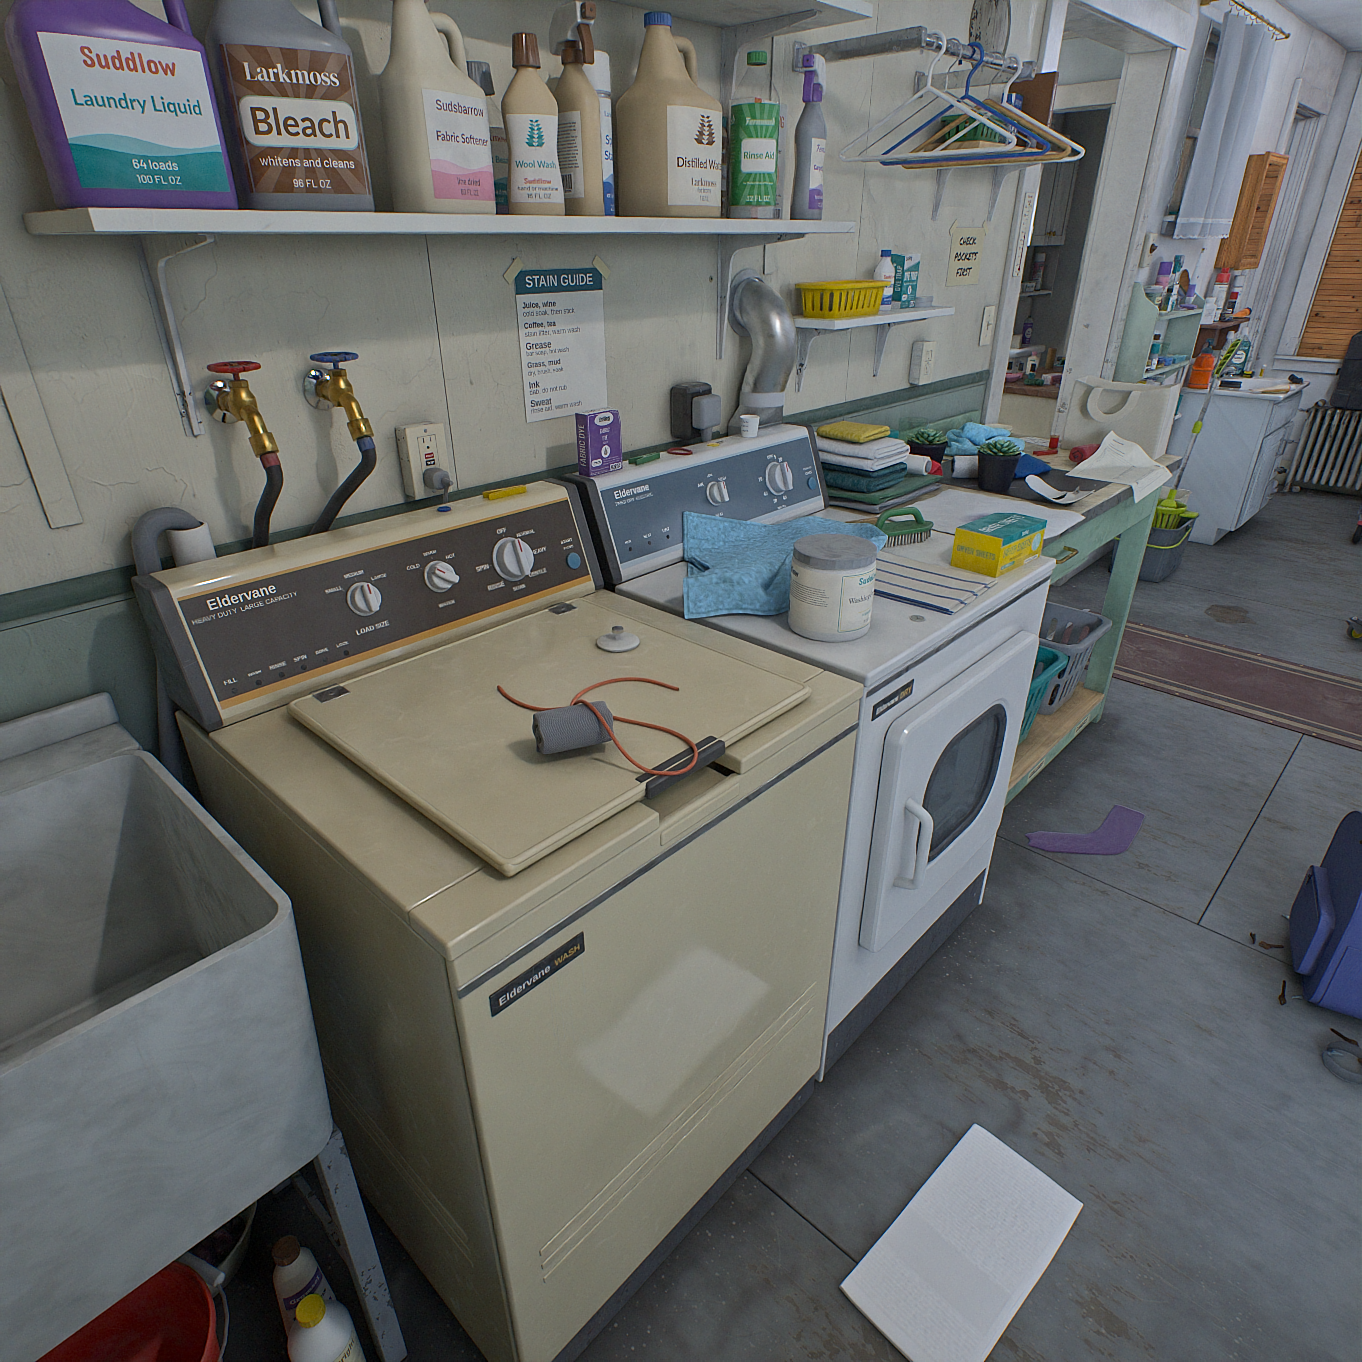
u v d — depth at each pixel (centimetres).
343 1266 137.4
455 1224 107.1
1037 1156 153.2
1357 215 496.9
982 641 151.6
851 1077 167.8
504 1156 92.4
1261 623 363.2
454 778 95.3
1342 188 495.6
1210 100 334.1
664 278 167.8
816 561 126.3
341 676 119.8
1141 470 233.0
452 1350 126.9
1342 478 527.6
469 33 125.5
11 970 108.0
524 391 152.2
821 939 137.7
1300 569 421.7
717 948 112.8
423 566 128.3
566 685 115.0
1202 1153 153.5
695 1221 138.9
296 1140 94.6
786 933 127.1
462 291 137.7
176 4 90.2
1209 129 338.2
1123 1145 154.9
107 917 114.8
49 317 100.7
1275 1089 164.9
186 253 108.6
